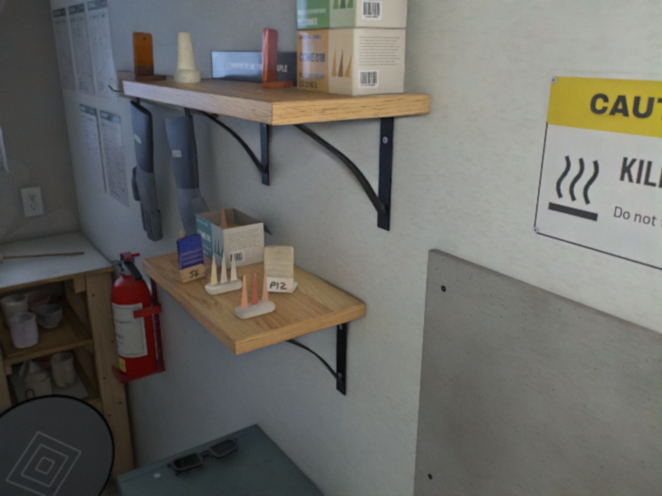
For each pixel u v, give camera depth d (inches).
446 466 29.71
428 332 29.01
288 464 45.41
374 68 25.50
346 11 24.64
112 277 85.72
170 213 59.45
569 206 21.84
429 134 27.29
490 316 25.44
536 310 23.36
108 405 88.62
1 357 78.11
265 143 40.03
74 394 88.71
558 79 21.29
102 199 82.25
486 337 25.85
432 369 29.26
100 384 87.00
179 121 47.17
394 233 30.68
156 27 53.47
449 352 28.01
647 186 19.33
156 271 38.39
